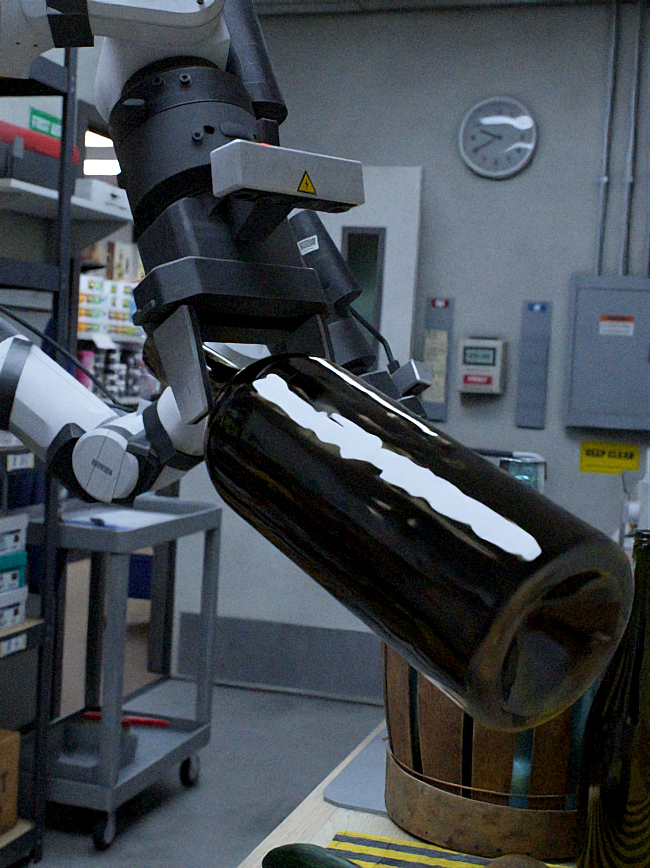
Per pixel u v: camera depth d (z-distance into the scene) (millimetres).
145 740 3658
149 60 724
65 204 2991
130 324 7898
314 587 4717
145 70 723
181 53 726
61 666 4063
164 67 721
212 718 4395
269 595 4766
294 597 4740
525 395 4692
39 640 3025
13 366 1303
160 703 4545
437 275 4804
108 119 798
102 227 3769
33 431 1300
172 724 3778
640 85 4541
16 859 2994
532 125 4625
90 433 1249
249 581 4785
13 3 698
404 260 4576
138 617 5982
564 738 1008
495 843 1019
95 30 704
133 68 727
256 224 689
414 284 4575
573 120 4621
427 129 4796
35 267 2886
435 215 4798
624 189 4532
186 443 1251
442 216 4789
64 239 2998
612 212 4589
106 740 3124
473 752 1016
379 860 1005
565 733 1008
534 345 4671
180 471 1278
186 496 4840
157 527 3268
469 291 4767
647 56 4530
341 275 1156
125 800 3200
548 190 4659
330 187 673
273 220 692
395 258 4585
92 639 3810
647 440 4579
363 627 4673
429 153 4796
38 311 3794
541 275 4679
